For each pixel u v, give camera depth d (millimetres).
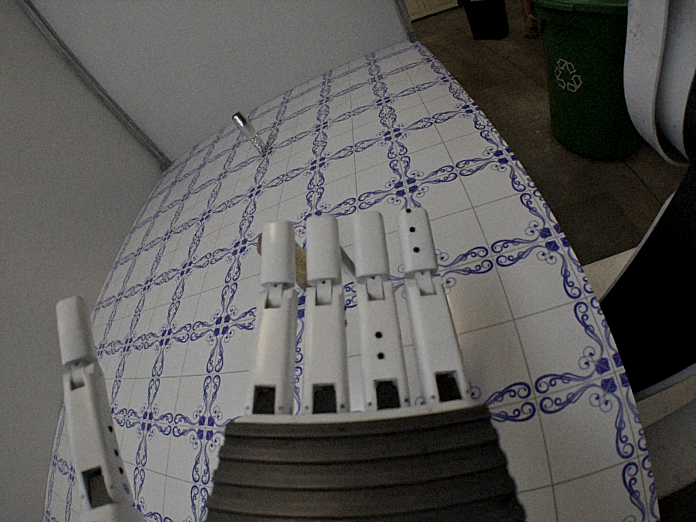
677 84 89
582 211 997
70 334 84
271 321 109
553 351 155
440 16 3088
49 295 401
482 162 265
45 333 374
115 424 274
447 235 237
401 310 217
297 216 336
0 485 187
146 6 438
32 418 296
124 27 461
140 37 491
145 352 323
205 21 496
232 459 63
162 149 746
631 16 90
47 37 397
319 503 53
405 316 213
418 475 57
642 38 91
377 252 121
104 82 554
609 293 223
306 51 580
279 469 62
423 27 3003
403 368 94
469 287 204
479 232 225
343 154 372
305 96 575
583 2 604
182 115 673
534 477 120
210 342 282
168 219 523
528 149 1290
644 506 80
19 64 341
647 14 79
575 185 1070
